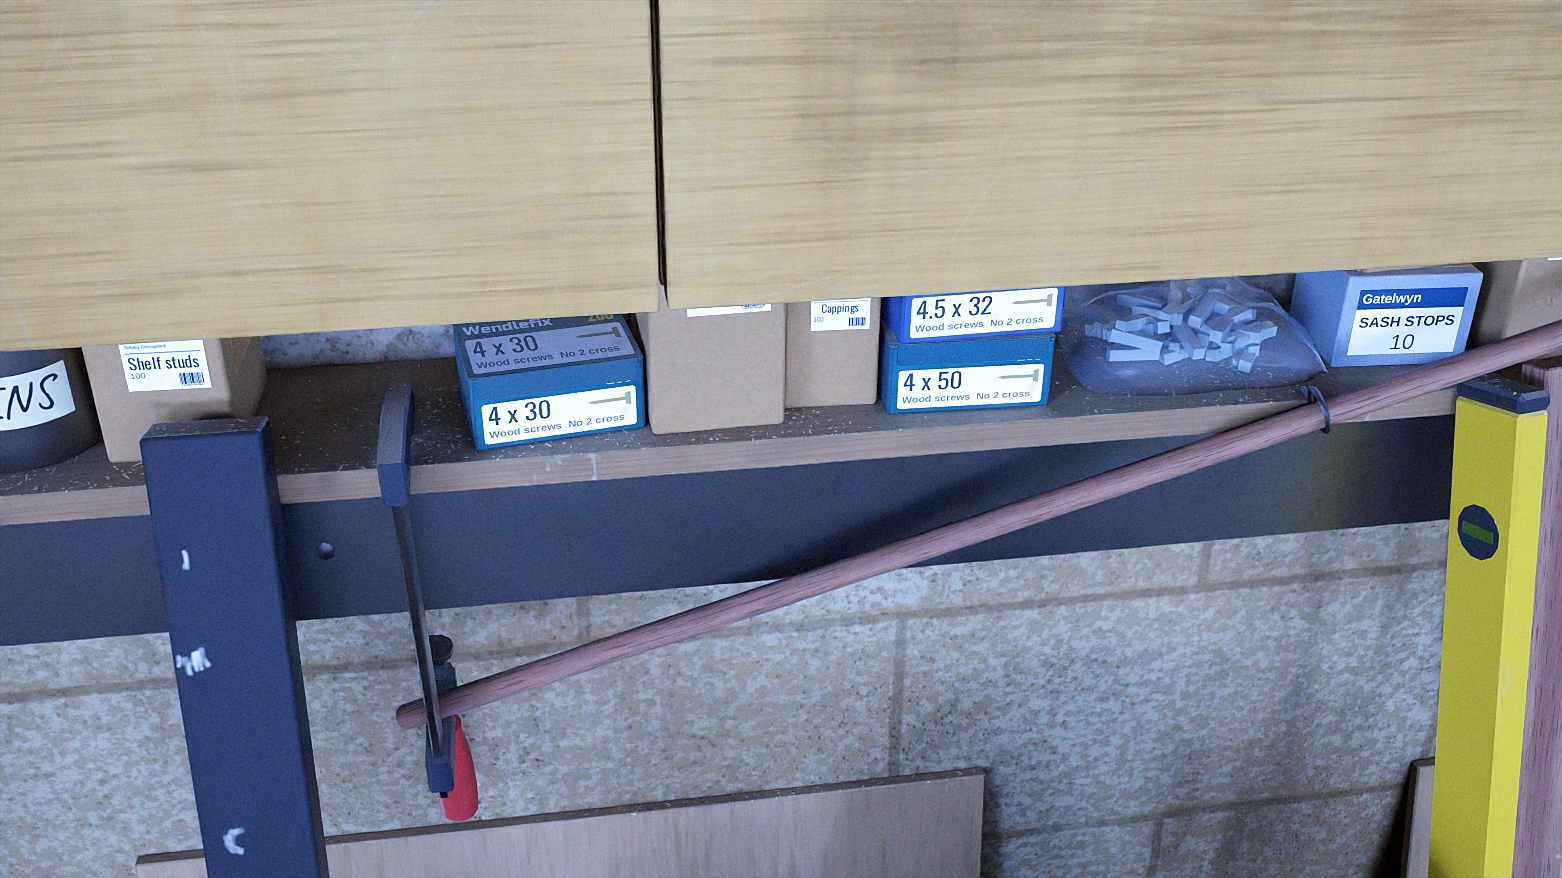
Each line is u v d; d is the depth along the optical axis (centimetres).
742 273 57.8
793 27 53.5
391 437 79.0
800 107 55.0
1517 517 86.7
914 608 107.7
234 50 50.7
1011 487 91.7
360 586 87.5
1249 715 118.5
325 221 54.1
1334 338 91.6
